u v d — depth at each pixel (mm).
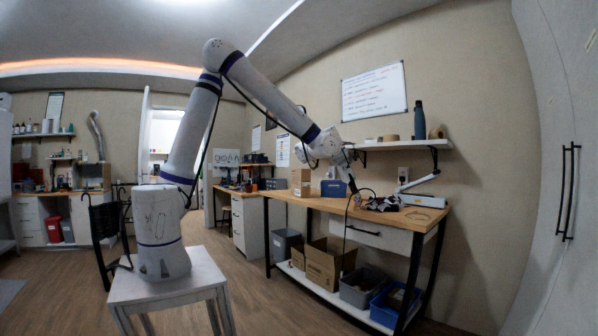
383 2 1036
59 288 692
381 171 1444
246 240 2081
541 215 531
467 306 883
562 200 304
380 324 956
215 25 1486
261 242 2209
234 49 568
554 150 410
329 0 1087
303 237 2215
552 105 378
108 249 1680
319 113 1953
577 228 219
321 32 1508
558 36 190
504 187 779
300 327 1119
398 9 1078
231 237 2838
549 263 353
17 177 838
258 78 619
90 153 1804
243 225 2056
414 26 1089
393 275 1350
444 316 995
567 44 162
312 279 1498
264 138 2894
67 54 935
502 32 628
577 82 177
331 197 1413
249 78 609
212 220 3262
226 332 507
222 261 2025
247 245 2091
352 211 941
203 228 3141
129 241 2075
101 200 1643
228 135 3369
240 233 2148
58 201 1426
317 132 725
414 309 1047
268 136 2795
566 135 300
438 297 1054
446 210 941
